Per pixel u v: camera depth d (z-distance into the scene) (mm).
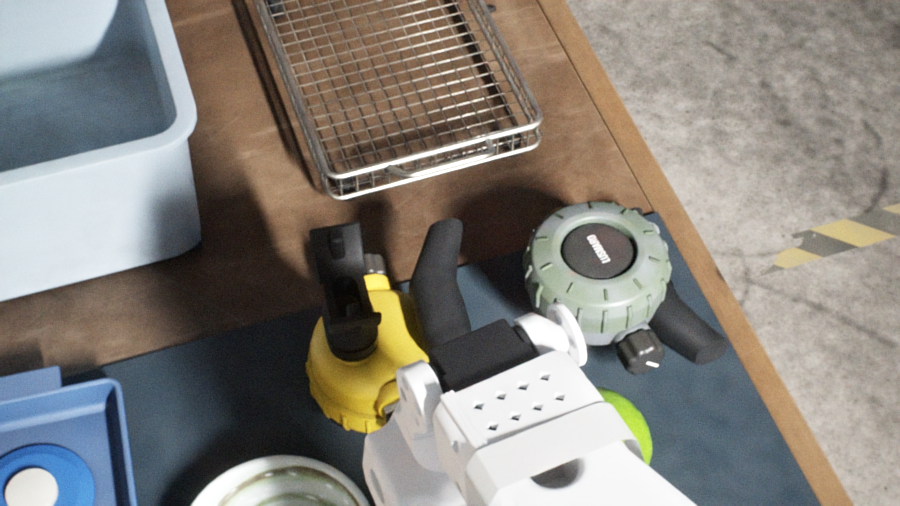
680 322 777
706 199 2033
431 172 818
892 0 2271
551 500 460
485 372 492
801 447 758
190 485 747
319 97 894
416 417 508
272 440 762
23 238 783
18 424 765
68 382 786
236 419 770
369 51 940
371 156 886
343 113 885
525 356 496
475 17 935
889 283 1939
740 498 737
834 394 1836
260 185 873
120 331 810
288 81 877
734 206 2024
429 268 746
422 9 964
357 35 950
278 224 854
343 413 745
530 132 895
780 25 2241
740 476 745
